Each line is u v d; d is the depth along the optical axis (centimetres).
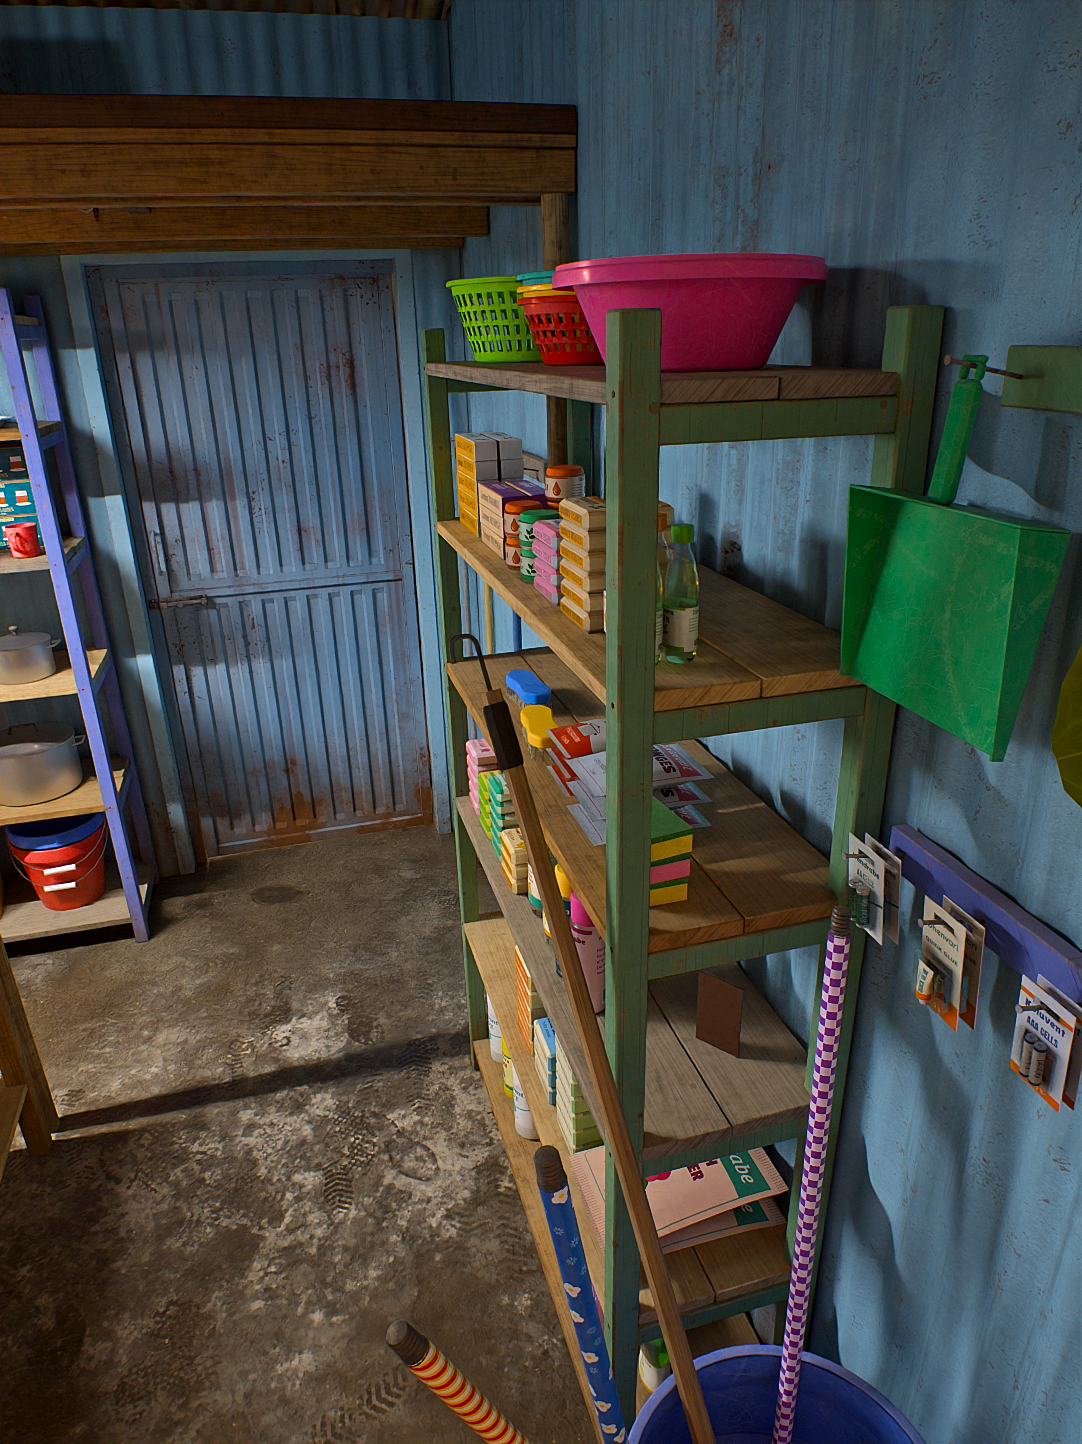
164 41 247.7
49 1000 273.1
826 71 102.1
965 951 90.7
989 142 80.9
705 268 88.9
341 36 257.8
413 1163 215.9
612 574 90.3
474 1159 216.6
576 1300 72.6
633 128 153.1
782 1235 144.4
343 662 335.0
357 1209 204.5
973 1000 91.2
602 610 113.4
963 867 95.7
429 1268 190.8
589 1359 76.0
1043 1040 79.1
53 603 292.3
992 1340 101.3
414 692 343.3
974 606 80.3
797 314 113.6
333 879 332.0
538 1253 184.2
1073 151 72.9
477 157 173.5
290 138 163.6
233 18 249.2
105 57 245.3
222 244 261.8
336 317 292.5
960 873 94.7
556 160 177.3
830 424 89.3
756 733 139.1
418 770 356.4
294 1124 227.6
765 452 126.3
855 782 106.3
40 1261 193.3
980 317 85.4
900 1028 111.7
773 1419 119.1
